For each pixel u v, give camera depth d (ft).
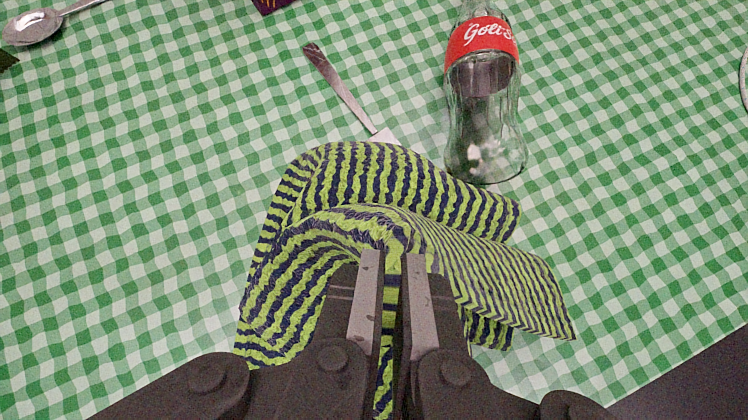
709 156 0.850
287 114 0.838
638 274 0.780
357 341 0.205
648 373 0.733
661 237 0.802
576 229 0.797
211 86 0.848
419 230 0.365
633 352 0.741
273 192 0.792
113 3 0.881
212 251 0.757
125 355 0.701
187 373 0.168
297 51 0.879
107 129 0.813
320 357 0.178
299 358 0.182
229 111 0.834
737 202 0.828
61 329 0.710
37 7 0.881
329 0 0.920
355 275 0.288
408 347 0.204
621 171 0.836
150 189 0.783
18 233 0.750
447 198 0.664
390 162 0.665
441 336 0.228
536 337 0.741
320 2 0.917
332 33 0.896
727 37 0.939
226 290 0.737
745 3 0.969
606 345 0.742
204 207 0.779
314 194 0.638
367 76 0.871
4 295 0.721
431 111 0.855
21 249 0.742
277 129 0.827
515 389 0.715
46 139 0.802
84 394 0.683
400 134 0.837
